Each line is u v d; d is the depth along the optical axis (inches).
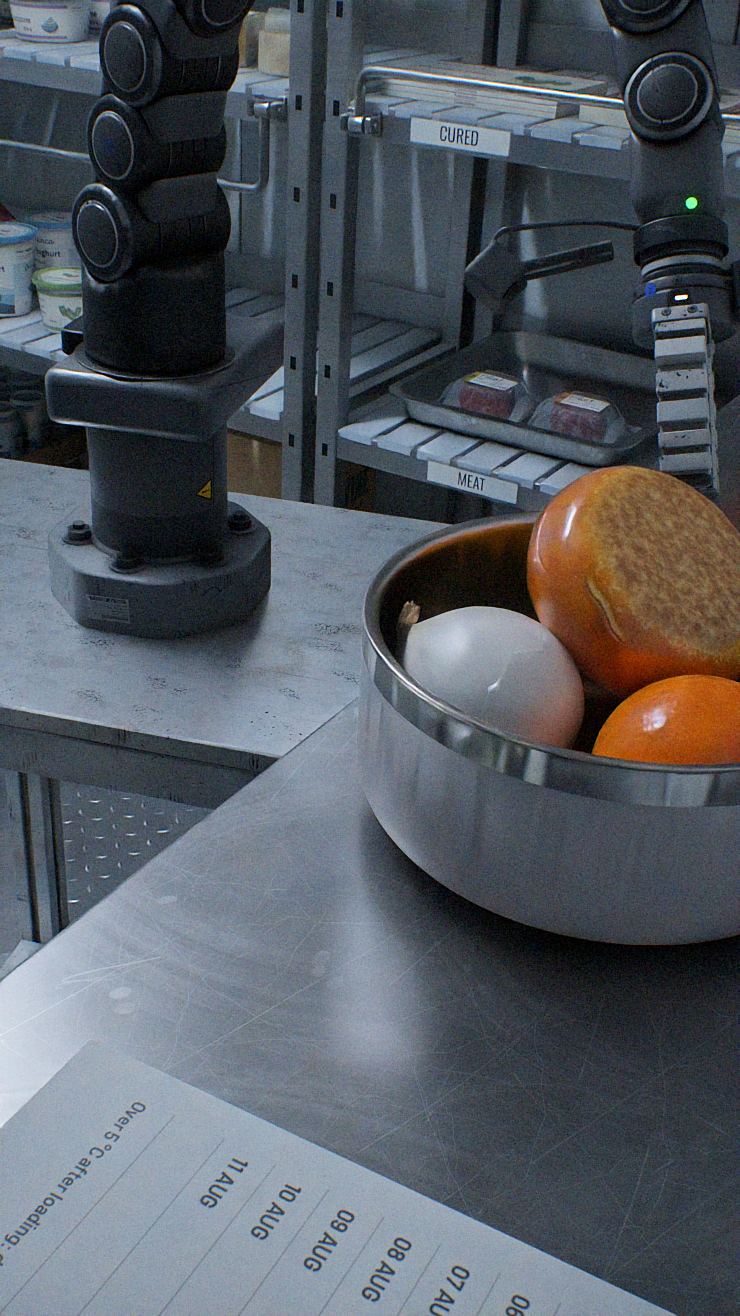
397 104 61.58
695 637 21.11
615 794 18.06
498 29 75.34
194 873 21.02
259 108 63.35
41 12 71.87
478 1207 16.10
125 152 35.64
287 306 67.84
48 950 19.44
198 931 19.92
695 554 22.02
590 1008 18.96
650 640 20.85
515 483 65.17
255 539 42.58
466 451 67.73
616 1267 15.50
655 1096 17.67
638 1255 15.65
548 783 18.27
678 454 26.27
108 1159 16.30
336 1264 15.24
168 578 40.10
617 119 58.44
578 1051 18.27
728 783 17.96
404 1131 17.00
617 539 21.30
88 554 41.18
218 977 19.14
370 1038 18.29
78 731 37.08
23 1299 14.70
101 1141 16.51
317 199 65.60
